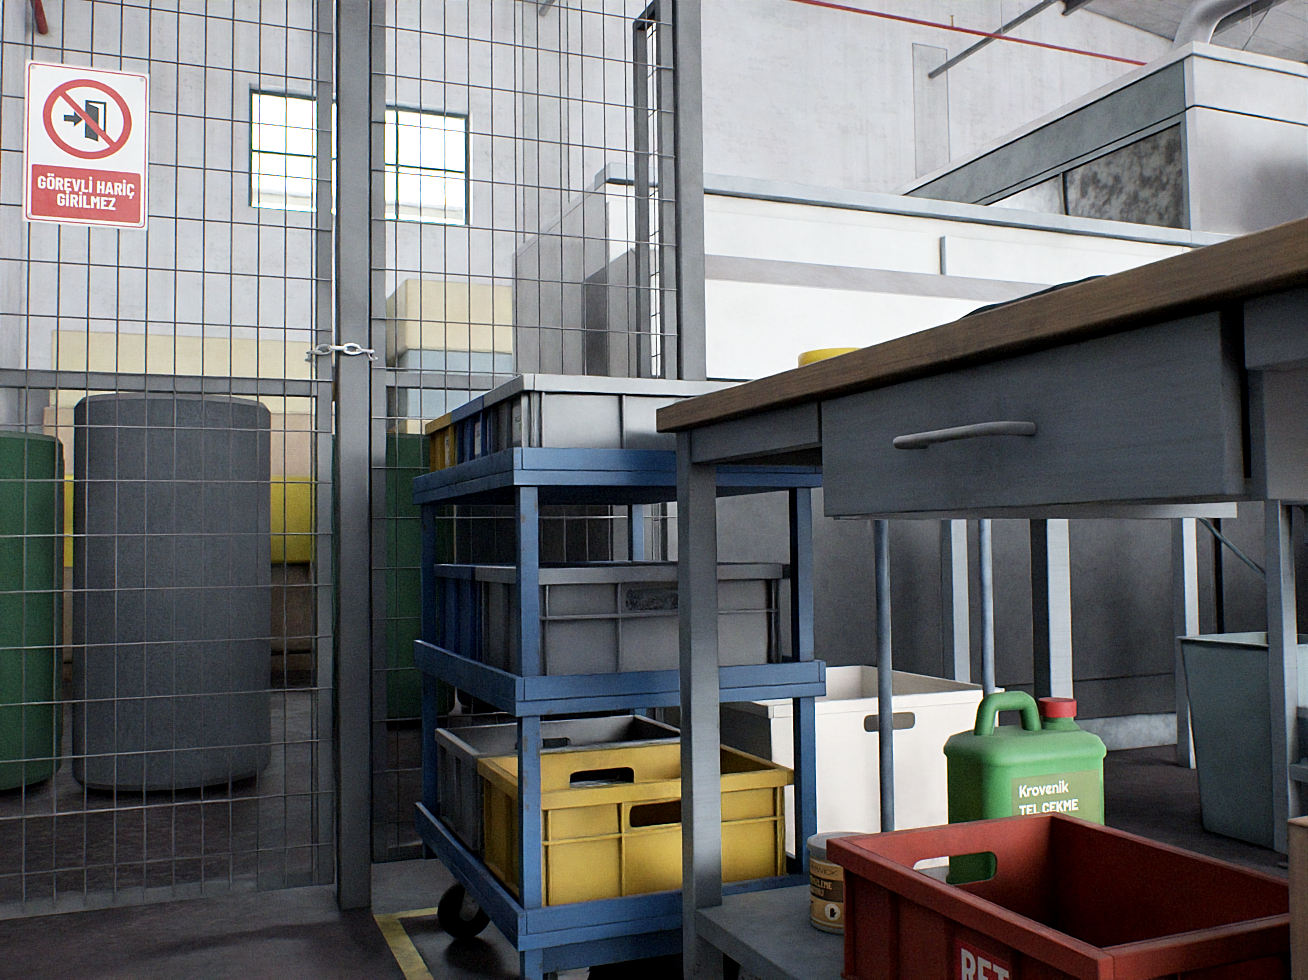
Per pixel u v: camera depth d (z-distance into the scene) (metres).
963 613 3.283
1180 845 2.680
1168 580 3.919
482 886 1.693
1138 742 3.942
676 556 2.594
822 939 1.371
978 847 1.289
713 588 1.523
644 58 2.922
